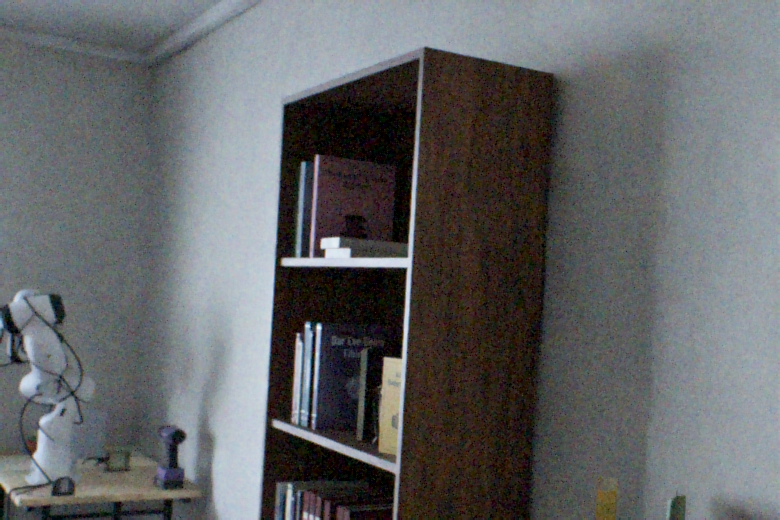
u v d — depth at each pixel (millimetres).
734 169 1724
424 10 2682
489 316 2084
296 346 2564
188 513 4230
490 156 2069
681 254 1823
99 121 4888
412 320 1988
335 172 2518
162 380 4652
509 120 2090
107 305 4942
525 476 2149
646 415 1883
